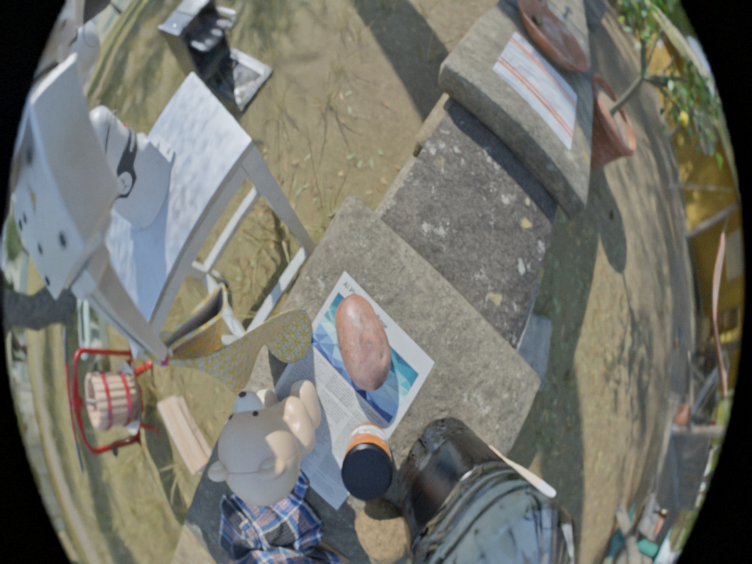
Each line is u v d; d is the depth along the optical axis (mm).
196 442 872
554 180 425
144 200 307
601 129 895
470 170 473
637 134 1384
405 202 460
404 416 331
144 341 93
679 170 1362
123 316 77
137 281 329
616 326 1042
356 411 332
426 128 513
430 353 345
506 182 471
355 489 242
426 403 334
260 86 1260
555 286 1087
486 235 452
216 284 911
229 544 278
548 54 446
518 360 341
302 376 339
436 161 475
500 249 447
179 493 884
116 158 209
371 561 289
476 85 426
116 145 201
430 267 366
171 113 393
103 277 62
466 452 204
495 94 423
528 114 419
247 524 278
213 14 876
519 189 469
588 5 1446
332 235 371
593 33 1718
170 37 781
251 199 932
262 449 177
